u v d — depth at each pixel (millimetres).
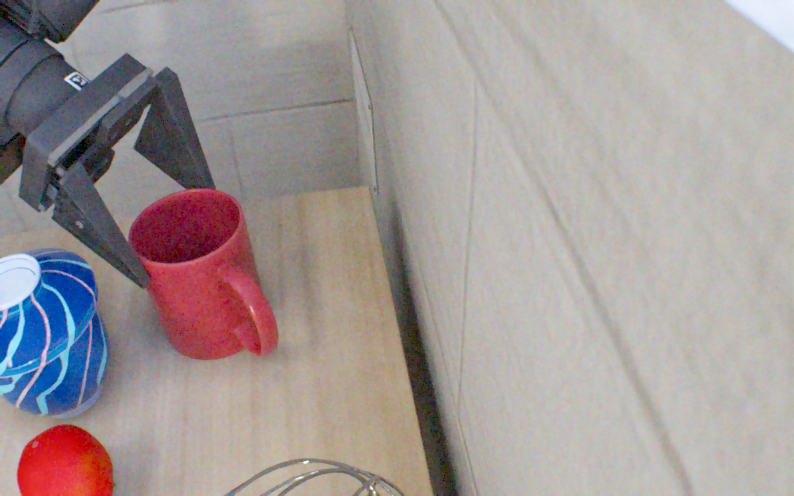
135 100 388
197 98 1066
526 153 189
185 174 460
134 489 390
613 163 130
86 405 434
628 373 134
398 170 541
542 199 180
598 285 147
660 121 107
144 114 1068
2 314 361
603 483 154
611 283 139
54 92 370
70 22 393
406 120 448
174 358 471
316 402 439
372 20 591
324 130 1147
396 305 747
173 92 419
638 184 120
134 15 948
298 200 605
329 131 1149
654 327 120
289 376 456
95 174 412
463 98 261
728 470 95
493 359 269
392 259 719
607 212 136
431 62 321
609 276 140
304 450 411
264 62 1042
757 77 78
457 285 334
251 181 1195
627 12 112
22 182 379
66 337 367
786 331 78
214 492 389
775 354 81
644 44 108
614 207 132
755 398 87
